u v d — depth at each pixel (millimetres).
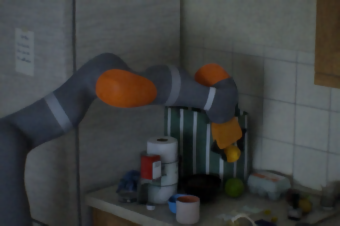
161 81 2717
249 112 3309
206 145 3206
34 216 3327
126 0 3206
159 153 3010
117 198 3118
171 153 3020
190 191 3040
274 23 3164
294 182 3208
